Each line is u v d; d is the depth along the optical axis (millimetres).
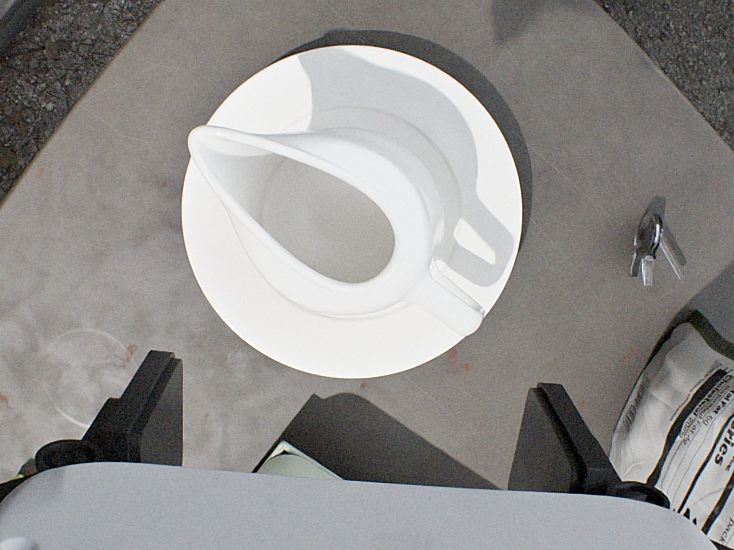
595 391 422
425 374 423
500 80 385
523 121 389
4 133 1339
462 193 382
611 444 428
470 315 332
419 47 382
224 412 432
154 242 410
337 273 388
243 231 310
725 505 292
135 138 397
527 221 402
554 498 95
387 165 312
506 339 417
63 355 427
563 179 396
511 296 411
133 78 390
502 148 371
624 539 87
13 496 84
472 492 95
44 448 118
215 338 422
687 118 385
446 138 375
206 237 387
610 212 399
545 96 386
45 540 76
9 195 407
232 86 390
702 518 303
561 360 419
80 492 86
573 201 398
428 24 379
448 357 420
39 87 1317
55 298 420
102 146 399
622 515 92
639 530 89
